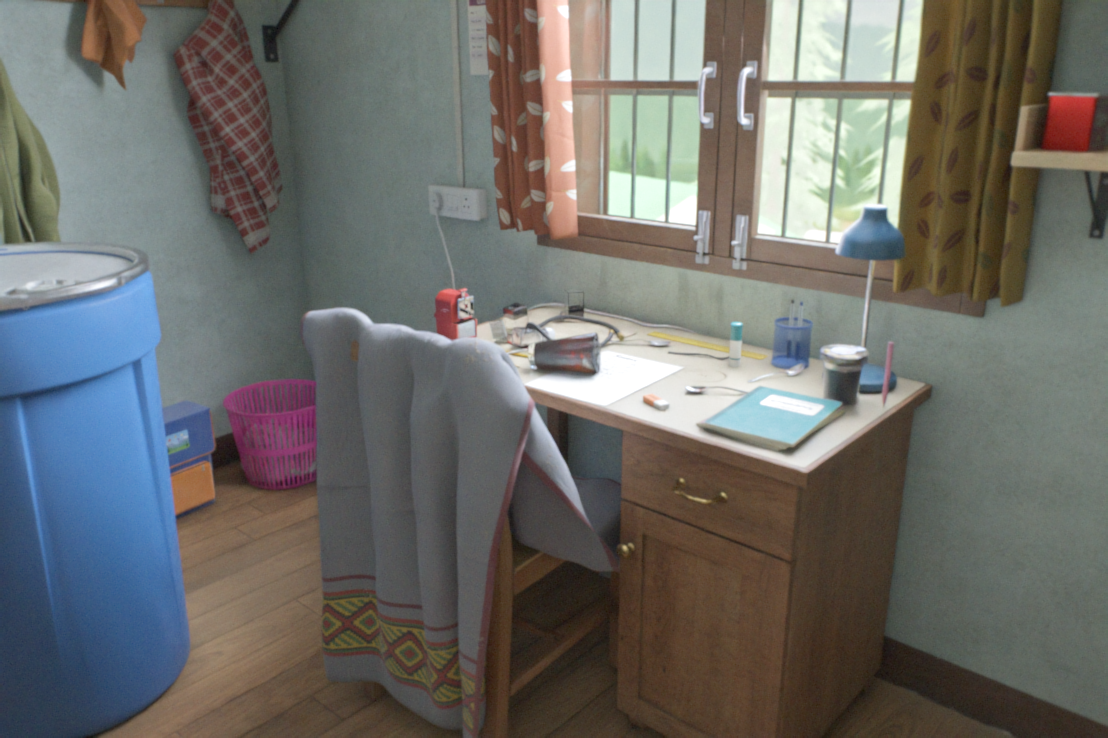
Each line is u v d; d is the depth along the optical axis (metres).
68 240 2.708
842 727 1.953
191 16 2.842
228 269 3.119
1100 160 1.364
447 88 2.591
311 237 3.252
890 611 2.045
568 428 2.602
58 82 2.597
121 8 2.539
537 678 2.118
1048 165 1.413
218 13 2.807
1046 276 1.656
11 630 1.783
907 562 1.987
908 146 1.642
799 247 1.965
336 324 1.729
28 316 1.615
